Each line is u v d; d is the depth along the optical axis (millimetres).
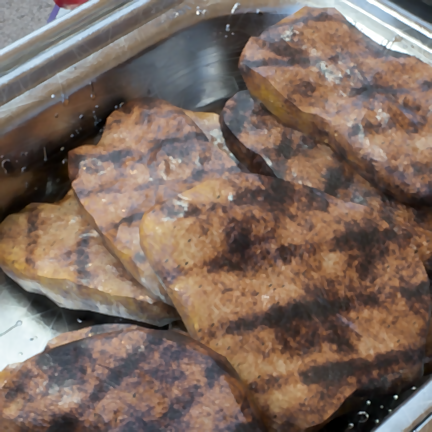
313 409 482
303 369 491
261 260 506
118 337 487
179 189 565
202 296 494
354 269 510
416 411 476
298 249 506
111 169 587
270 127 584
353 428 547
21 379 498
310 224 512
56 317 589
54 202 610
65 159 624
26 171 608
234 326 490
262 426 472
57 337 543
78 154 597
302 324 495
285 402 483
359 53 589
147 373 477
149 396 478
